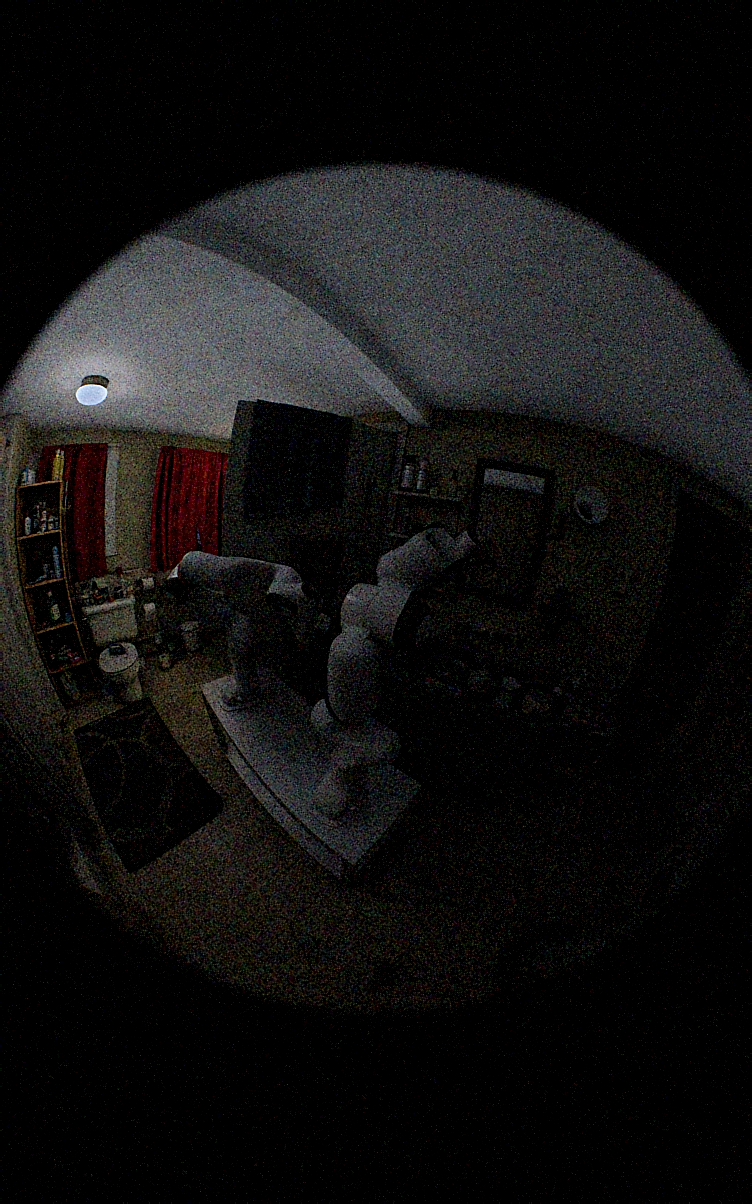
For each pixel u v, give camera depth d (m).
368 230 0.139
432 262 0.231
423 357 0.696
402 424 1.262
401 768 1.219
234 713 0.878
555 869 0.543
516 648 1.226
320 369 0.845
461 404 1.039
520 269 0.175
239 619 0.915
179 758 1.008
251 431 0.931
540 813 0.952
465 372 0.740
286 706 1.000
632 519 0.794
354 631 0.463
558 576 1.055
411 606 0.440
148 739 1.014
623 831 0.568
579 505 0.856
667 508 0.661
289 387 1.016
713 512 0.477
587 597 0.992
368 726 0.530
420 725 1.093
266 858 0.651
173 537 1.837
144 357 0.421
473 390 0.870
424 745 1.106
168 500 1.679
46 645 0.712
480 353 0.589
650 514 0.729
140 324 0.231
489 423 1.054
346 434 1.166
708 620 0.960
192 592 0.711
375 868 0.709
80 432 0.719
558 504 0.987
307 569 1.319
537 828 0.852
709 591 0.991
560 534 0.998
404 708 1.118
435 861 0.750
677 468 0.563
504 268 0.191
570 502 0.885
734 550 0.617
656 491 0.680
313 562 1.324
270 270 0.210
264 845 0.718
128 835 0.378
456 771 1.044
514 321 0.374
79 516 0.939
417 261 0.235
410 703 1.099
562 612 0.923
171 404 0.956
